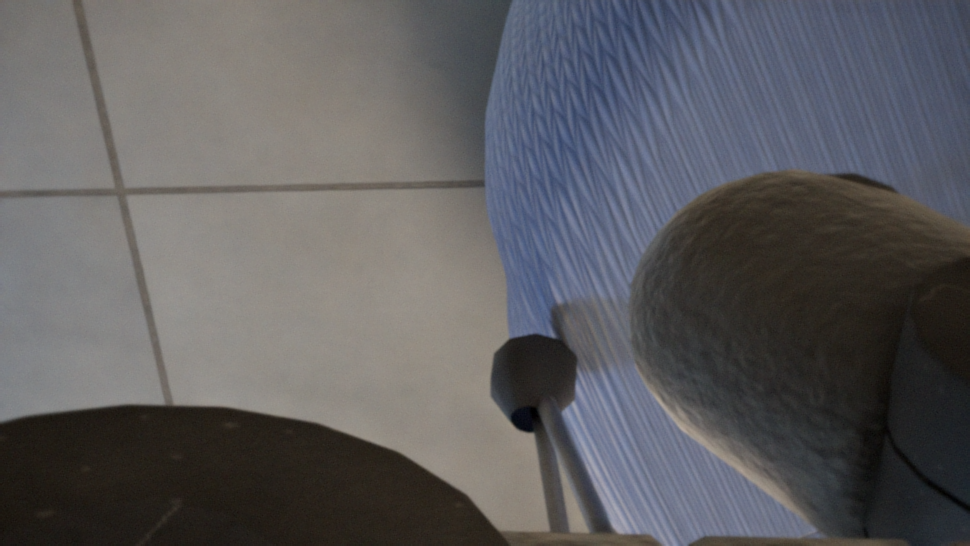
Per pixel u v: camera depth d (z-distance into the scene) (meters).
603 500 0.609
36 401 0.812
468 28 0.684
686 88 0.496
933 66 0.485
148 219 0.748
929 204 0.511
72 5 0.692
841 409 0.101
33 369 0.801
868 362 0.100
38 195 0.745
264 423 0.057
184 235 0.751
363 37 0.690
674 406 0.115
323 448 0.056
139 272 0.765
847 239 0.107
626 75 0.506
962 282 0.100
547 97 0.538
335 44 0.693
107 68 0.707
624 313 0.542
